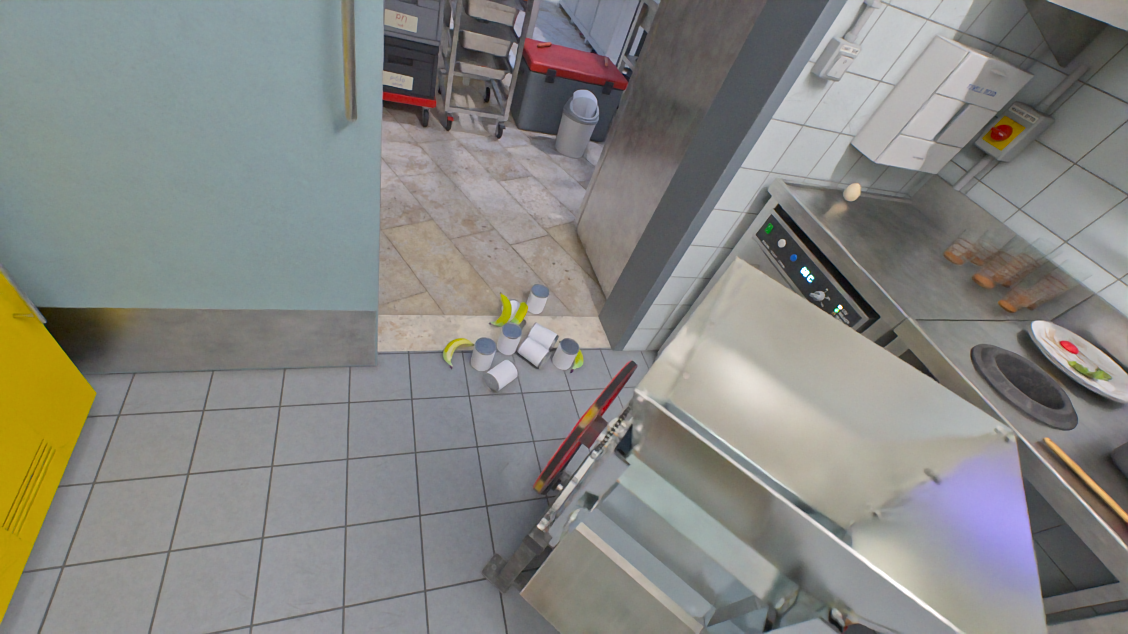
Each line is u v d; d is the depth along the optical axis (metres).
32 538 1.012
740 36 1.377
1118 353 1.178
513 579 1.213
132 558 1.104
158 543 1.137
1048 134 1.308
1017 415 0.939
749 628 0.734
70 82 0.809
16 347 0.969
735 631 0.765
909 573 0.570
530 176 2.782
